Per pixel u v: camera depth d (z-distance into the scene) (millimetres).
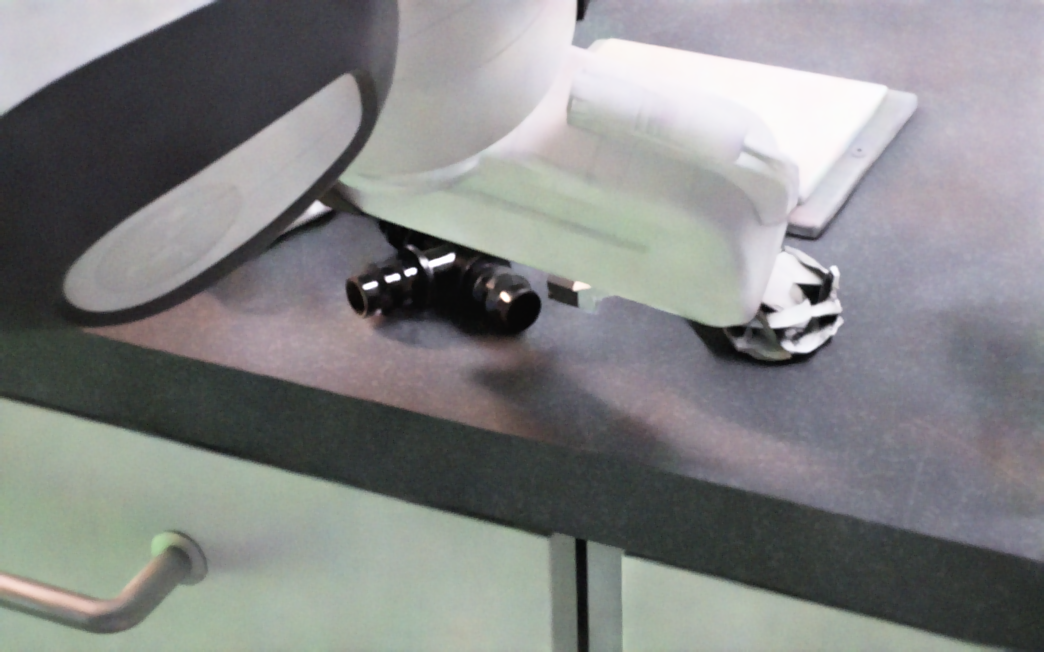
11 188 484
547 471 747
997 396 755
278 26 495
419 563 789
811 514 713
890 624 722
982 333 785
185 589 839
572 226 686
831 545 715
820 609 730
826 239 835
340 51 504
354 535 795
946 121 902
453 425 754
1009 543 695
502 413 755
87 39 482
